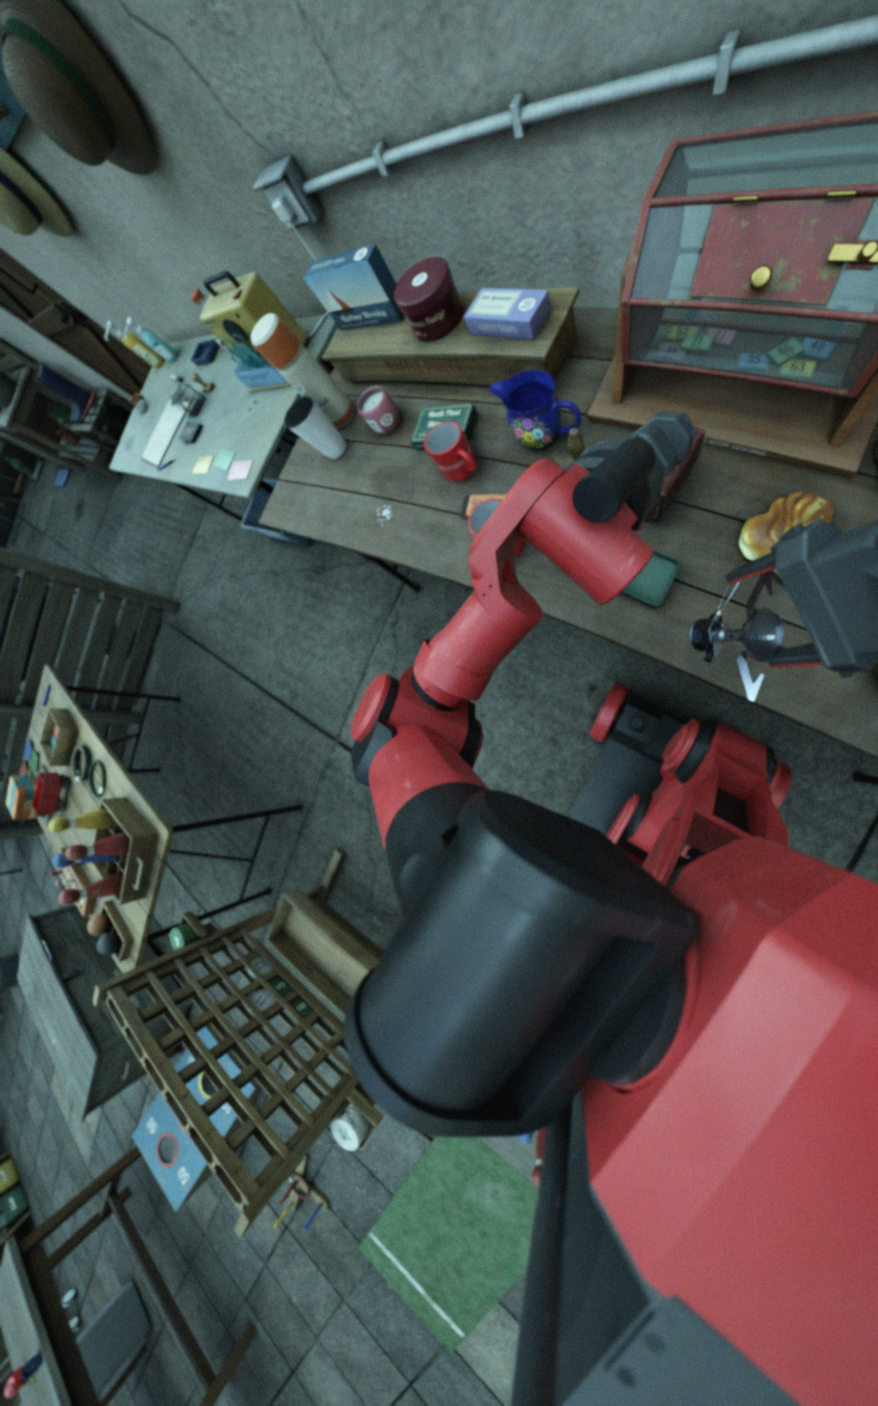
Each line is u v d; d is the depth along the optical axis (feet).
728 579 1.021
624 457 0.823
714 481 1.869
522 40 1.273
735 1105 0.360
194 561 7.777
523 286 2.447
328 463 3.020
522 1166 4.107
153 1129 5.778
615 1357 0.333
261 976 3.601
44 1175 10.105
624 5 1.093
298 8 1.378
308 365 2.423
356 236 2.496
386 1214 4.825
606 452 0.988
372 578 5.704
